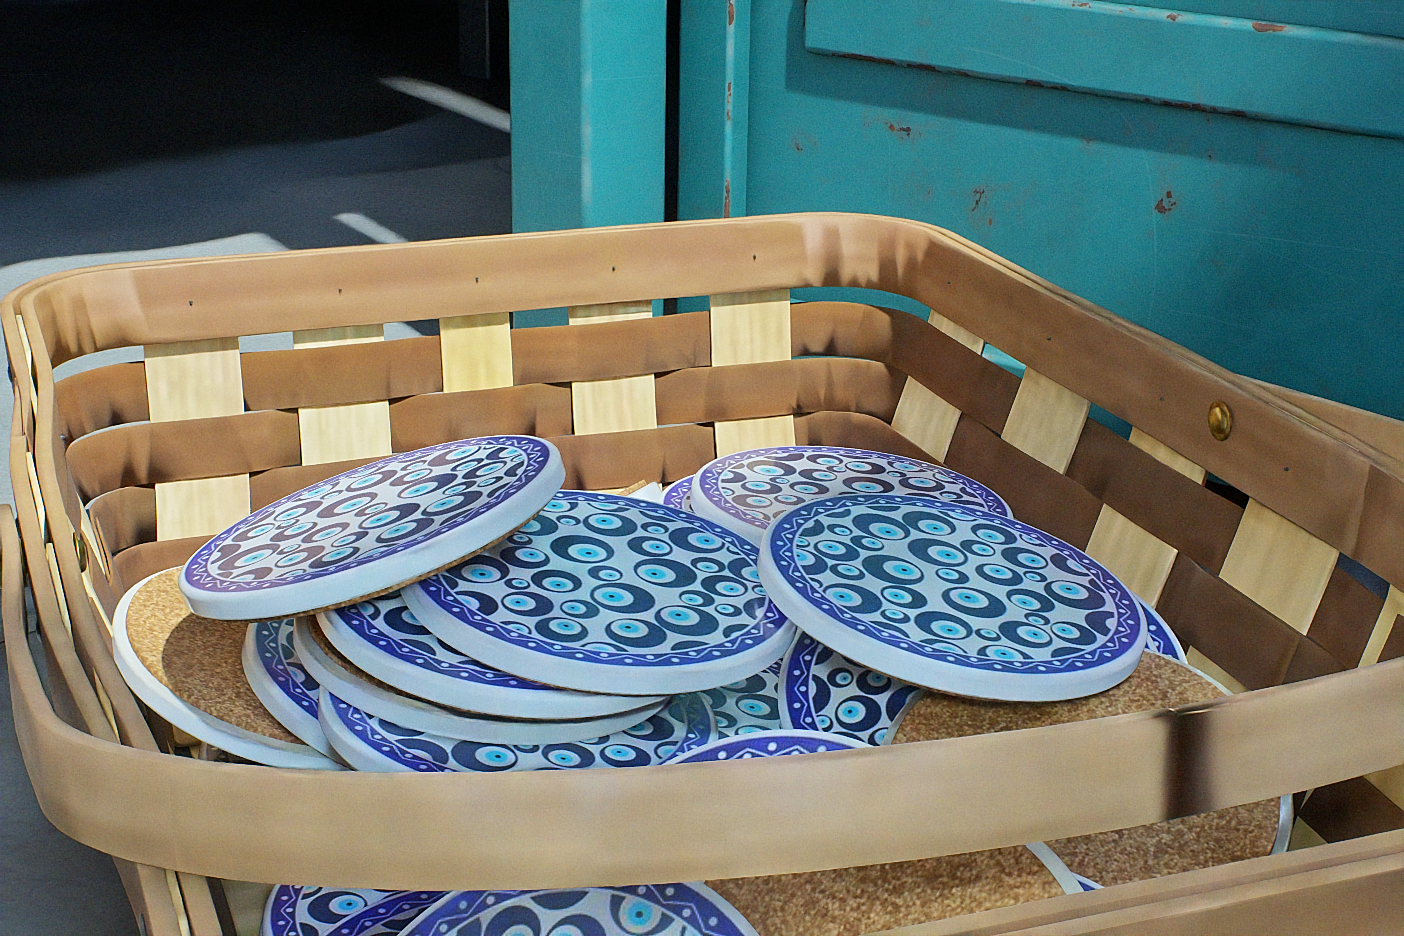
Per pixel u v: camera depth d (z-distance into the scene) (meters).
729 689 0.579
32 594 0.471
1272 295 0.794
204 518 0.699
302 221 1.264
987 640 0.513
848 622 0.508
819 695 0.553
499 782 0.315
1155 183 0.812
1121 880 0.492
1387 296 0.766
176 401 0.690
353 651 0.500
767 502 0.647
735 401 0.758
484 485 0.526
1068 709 0.531
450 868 0.319
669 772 0.316
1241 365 0.809
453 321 0.717
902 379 0.751
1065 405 0.659
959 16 0.841
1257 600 0.566
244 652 0.557
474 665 0.496
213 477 0.699
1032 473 0.665
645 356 0.742
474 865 0.318
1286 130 0.773
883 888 0.411
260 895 0.568
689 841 0.318
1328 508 0.538
